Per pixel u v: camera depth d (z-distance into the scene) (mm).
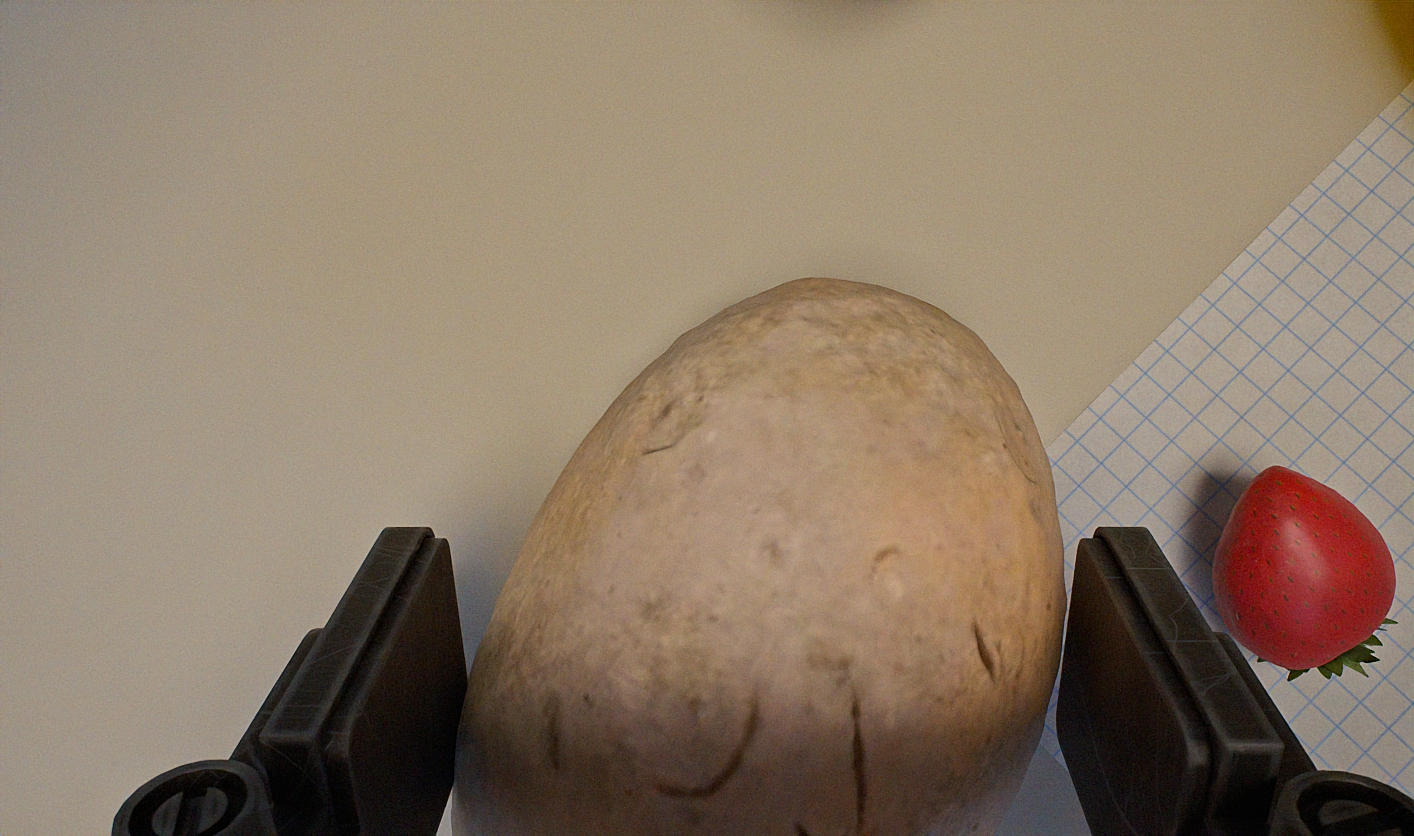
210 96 204
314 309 195
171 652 189
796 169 189
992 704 122
